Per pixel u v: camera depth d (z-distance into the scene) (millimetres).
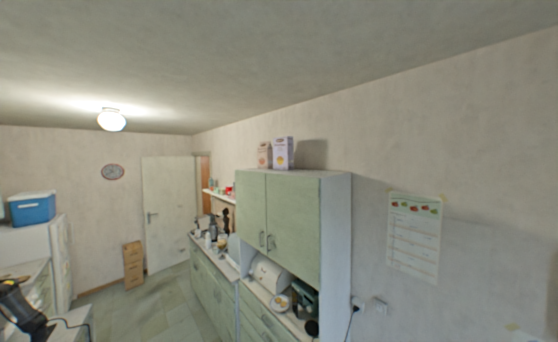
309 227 873
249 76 873
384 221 949
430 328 826
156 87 990
